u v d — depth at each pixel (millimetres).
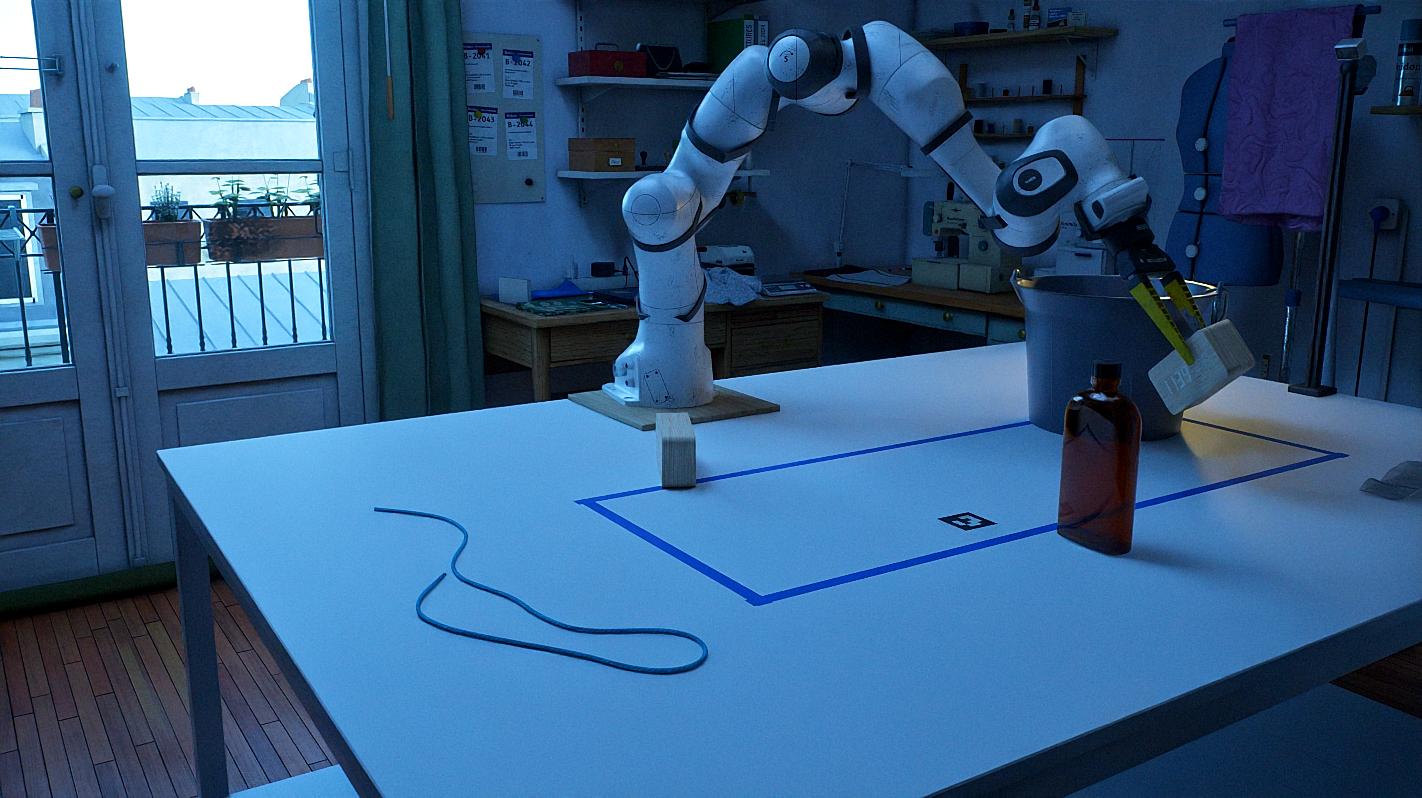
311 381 3495
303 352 3454
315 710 1017
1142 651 1048
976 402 2050
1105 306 1719
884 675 999
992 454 1709
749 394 2108
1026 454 1709
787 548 1310
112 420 3192
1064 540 1340
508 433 1821
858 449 1734
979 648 1053
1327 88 2651
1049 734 900
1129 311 1714
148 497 3280
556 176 3808
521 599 1162
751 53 1818
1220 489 1540
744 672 1004
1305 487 1550
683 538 1342
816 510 1446
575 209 3867
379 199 3305
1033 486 1550
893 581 1213
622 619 1114
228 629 2986
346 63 3374
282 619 1111
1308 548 1317
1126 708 942
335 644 1056
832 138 4424
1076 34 3767
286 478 1574
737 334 3638
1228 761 1921
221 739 1792
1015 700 955
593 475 1594
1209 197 3155
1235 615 1129
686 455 1524
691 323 1944
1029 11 3946
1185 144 3183
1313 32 2664
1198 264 3181
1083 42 3913
